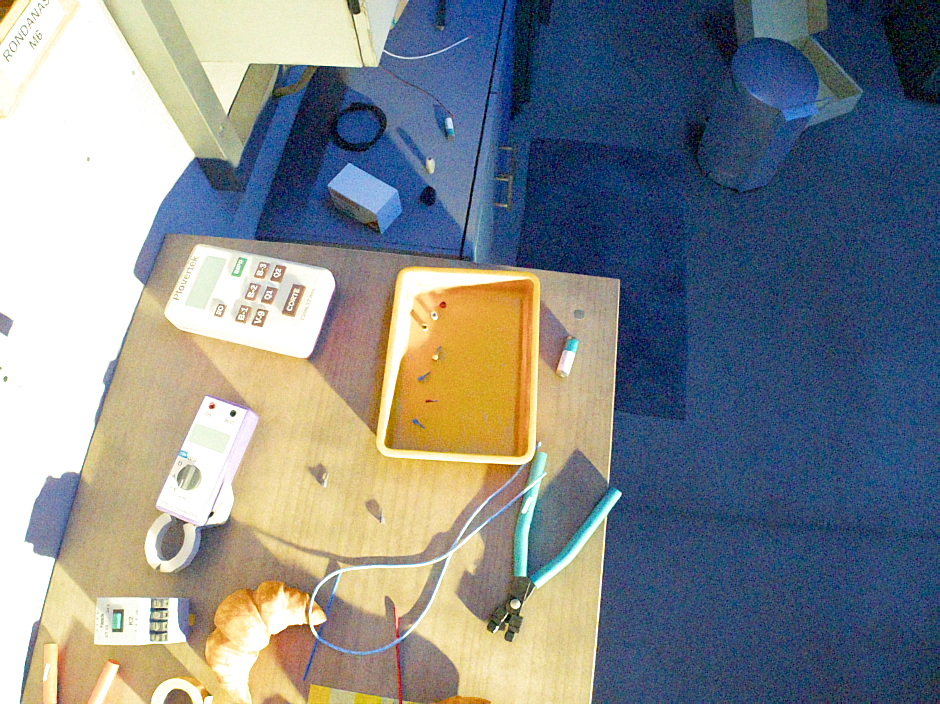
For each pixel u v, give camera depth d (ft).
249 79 3.053
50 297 1.927
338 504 2.131
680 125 6.398
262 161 3.468
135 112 2.237
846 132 6.404
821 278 5.678
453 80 3.940
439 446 2.196
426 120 3.805
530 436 2.087
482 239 4.130
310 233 3.488
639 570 4.694
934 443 5.040
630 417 5.169
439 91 3.902
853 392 5.234
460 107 3.846
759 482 4.943
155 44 2.088
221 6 2.275
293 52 2.485
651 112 6.466
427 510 2.123
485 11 4.211
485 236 4.370
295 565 2.051
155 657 1.925
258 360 2.340
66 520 2.109
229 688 1.821
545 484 2.155
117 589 2.009
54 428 2.013
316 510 2.123
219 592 2.013
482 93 3.892
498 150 4.643
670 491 4.927
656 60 6.784
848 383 5.267
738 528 4.803
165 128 2.461
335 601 2.006
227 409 2.149
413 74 3.966
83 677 1.890
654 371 5.307
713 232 5.872
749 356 5.373
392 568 2.048
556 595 2.012
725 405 5.201
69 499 2.121
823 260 5.756
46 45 1.086
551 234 5.842
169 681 1.842
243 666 1.818
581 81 6.641
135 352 2.357
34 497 1.929
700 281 5.663
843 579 4.623
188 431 2.121
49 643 1.929
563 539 2.082
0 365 1.548
